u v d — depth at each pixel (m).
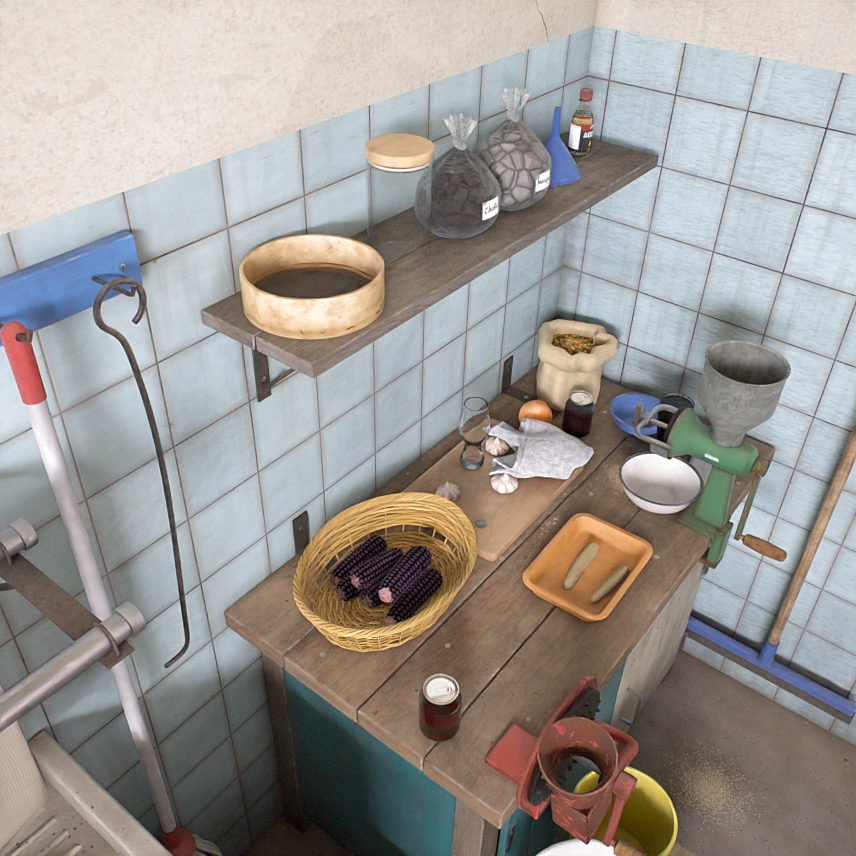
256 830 1.987
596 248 2.023
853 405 1.810
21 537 0.897
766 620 2.229
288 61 1.168
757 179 1.715
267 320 1.157
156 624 1.413
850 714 2.097
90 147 0.987
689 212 1.837
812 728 2.280
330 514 1.705
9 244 0.955
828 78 1.552
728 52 1.637
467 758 1.323
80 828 1.234
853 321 1.728
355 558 1.589
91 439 1.154
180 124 1.071
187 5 1.014
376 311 1.197
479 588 1.598
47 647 1.239
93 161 0.996
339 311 1.143
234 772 1.803
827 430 1.874
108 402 1.152
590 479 1.850
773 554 1.670
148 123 1.034
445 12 1.386
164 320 1.174
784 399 1.903
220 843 1.875
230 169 1.162
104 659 0.805
